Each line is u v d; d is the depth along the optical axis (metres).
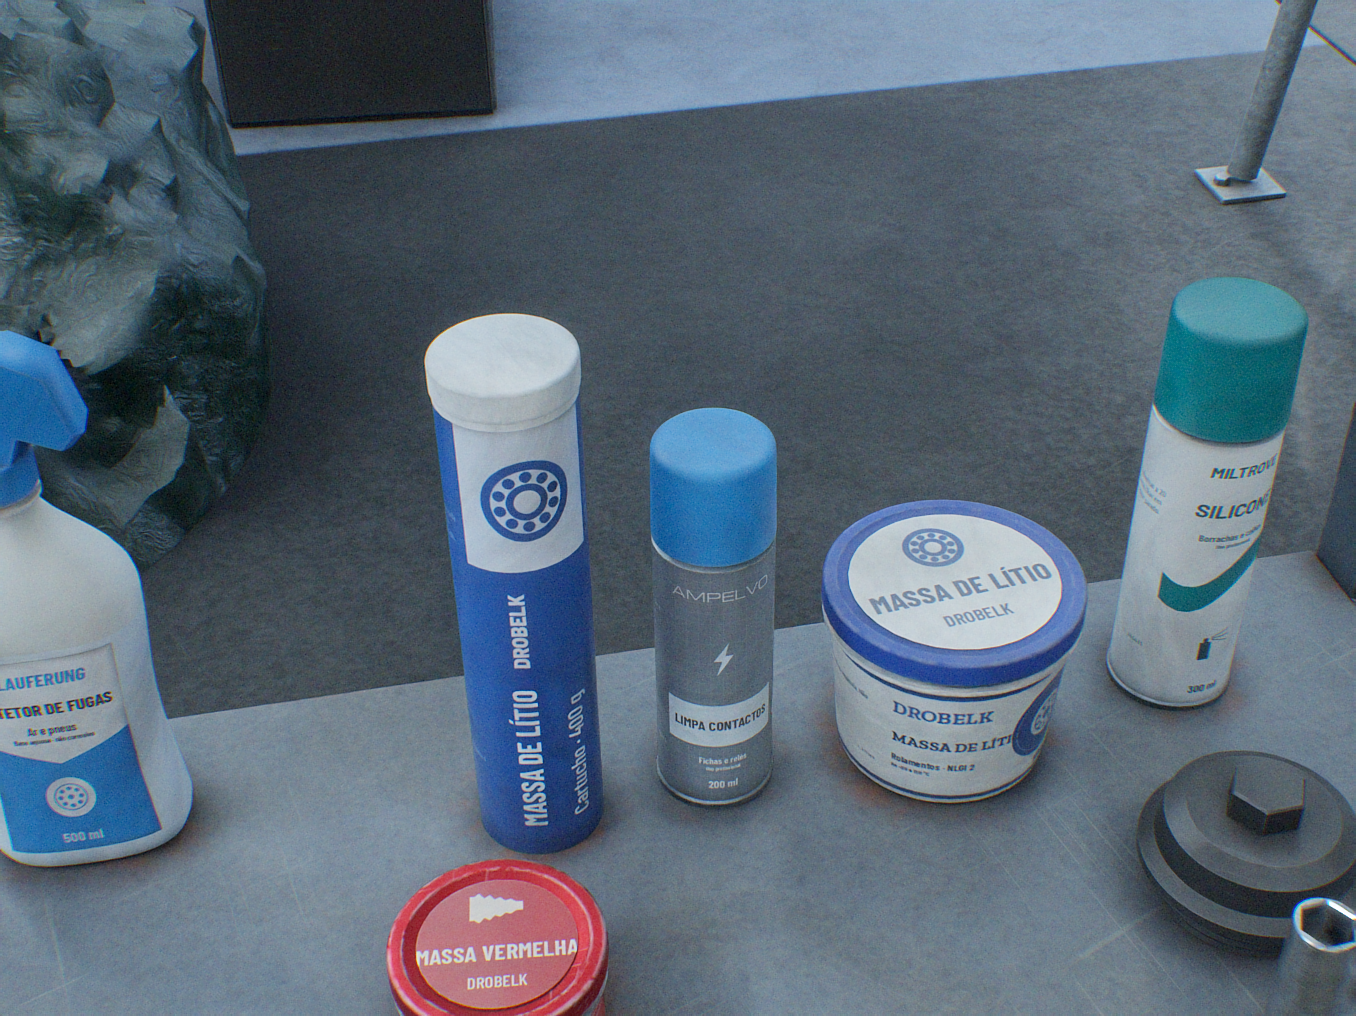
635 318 1.447
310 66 1.701
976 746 0.760
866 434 1.314
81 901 0.752
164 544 1.215
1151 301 1.457
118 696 0.719
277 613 1.164
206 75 1.836
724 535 0.697
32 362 0.640
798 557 1.202
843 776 0.802
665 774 0.794
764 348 1.409
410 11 1.678
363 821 0.785
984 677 0.727
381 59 1.704
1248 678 0.849
